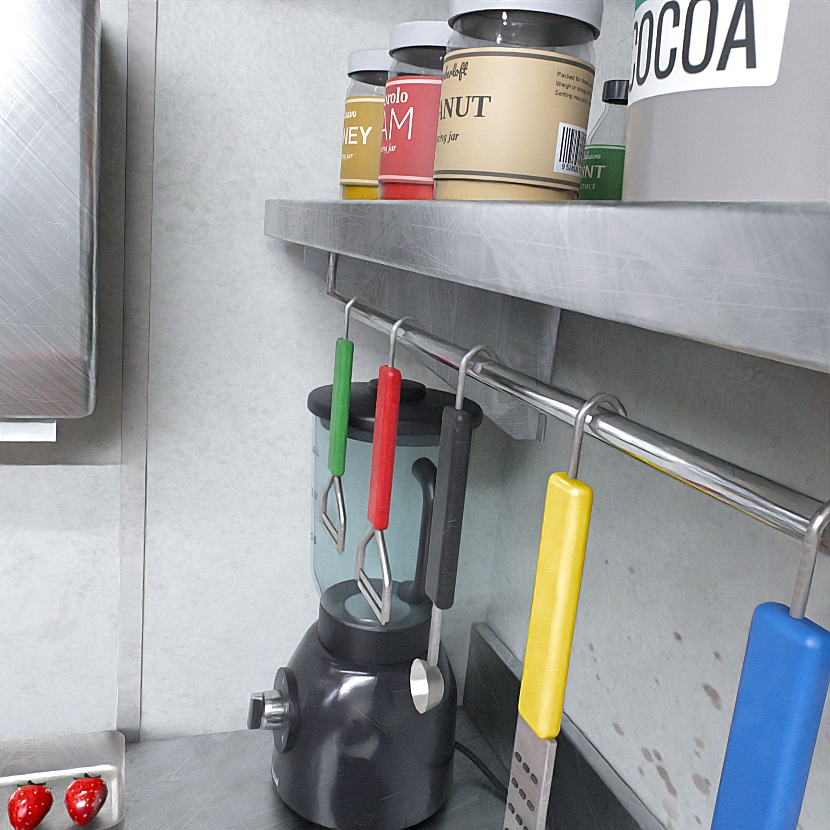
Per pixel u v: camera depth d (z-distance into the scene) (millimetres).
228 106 700
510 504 858
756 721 209
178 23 673
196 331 736
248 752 803
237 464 778
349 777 686
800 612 202
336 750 684
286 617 832
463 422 395
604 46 703
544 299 242
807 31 251
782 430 510
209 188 711
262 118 711
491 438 860
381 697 684
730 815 218
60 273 579
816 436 486
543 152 419
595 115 715
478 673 879
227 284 735
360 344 789
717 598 563
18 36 537
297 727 702
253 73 700
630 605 657
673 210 186
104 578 763
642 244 196
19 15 535
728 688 552
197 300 730
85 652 774
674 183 289
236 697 836
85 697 784
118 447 738
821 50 251
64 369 602
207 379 750
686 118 282
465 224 296
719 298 171
